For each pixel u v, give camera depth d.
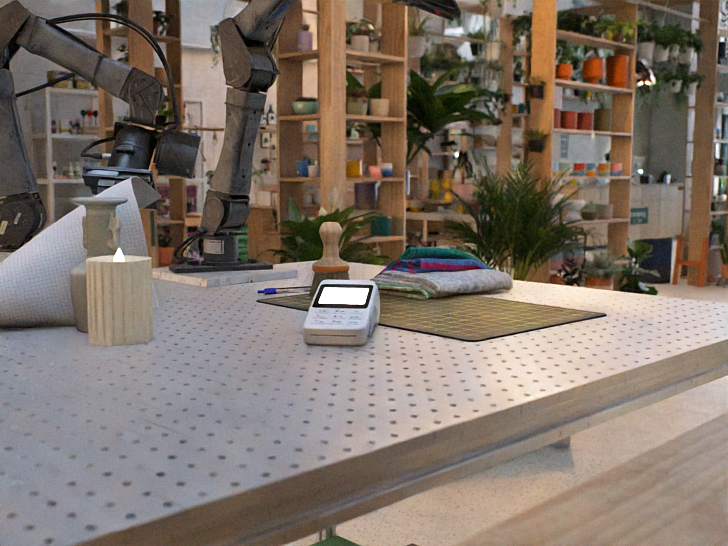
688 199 8.894
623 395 0.926
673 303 1.364
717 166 8.455
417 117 7.178
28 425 0.703
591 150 16.448
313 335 1.022
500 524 0.505
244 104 1.575
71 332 1.108
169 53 6.688
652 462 0.613
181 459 0.621
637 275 7.376
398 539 2.582
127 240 1.166
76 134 8.538
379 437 0.673
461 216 6.710
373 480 0.662
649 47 7.226
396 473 0.679
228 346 1.022
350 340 1.017
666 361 0.964
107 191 1.189
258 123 1.623
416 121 6.978
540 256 5.922
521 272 5.972
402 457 0.668
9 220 1.353
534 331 1.122
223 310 1.286
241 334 1.097
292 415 0.733
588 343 1.044
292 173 5.070
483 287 1.443
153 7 9.569
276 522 0.607
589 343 1.044
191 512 0.533
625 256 7.164
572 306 1.331
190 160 1.398
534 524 0.505
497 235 5.874
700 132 8.242
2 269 1.119
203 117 9.579
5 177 1.350
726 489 0.561
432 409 0.753
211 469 0.600
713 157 8.600
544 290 1.510
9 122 1.344
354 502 0.651
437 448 0.697
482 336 1.073
